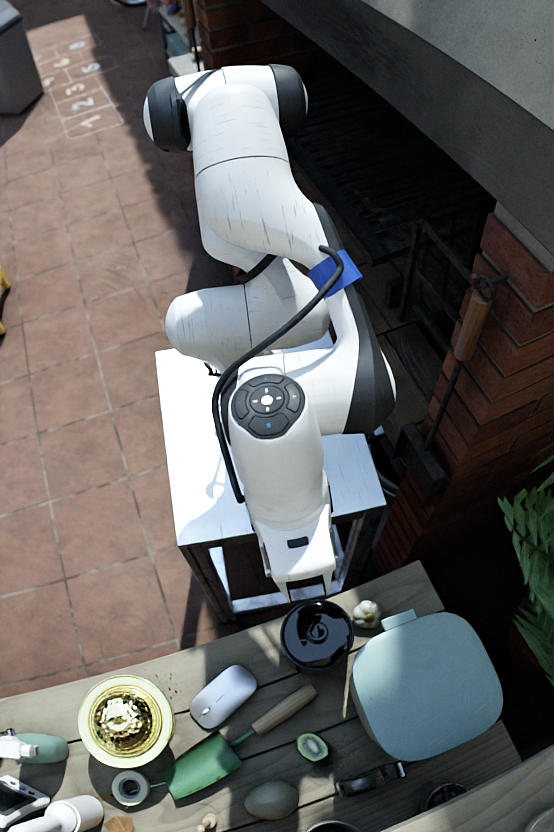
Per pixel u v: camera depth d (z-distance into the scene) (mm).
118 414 2180
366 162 1407
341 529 1775
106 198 3098
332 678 791
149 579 1741
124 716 681
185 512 1043
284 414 504
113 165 3305
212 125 626
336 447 1093
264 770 708
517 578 1566
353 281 600
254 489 535
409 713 588
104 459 2057
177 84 717
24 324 2554
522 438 943
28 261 2838
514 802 374
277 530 557
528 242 594
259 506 555
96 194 3135
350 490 1029
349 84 1668
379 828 624
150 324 2462
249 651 838
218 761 721
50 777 722
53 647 1613
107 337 2443
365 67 805
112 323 2492
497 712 568
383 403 574
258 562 1739
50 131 3688
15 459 2095
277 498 532
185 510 1046
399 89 739
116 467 2030
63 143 3557
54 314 2571
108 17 5031
